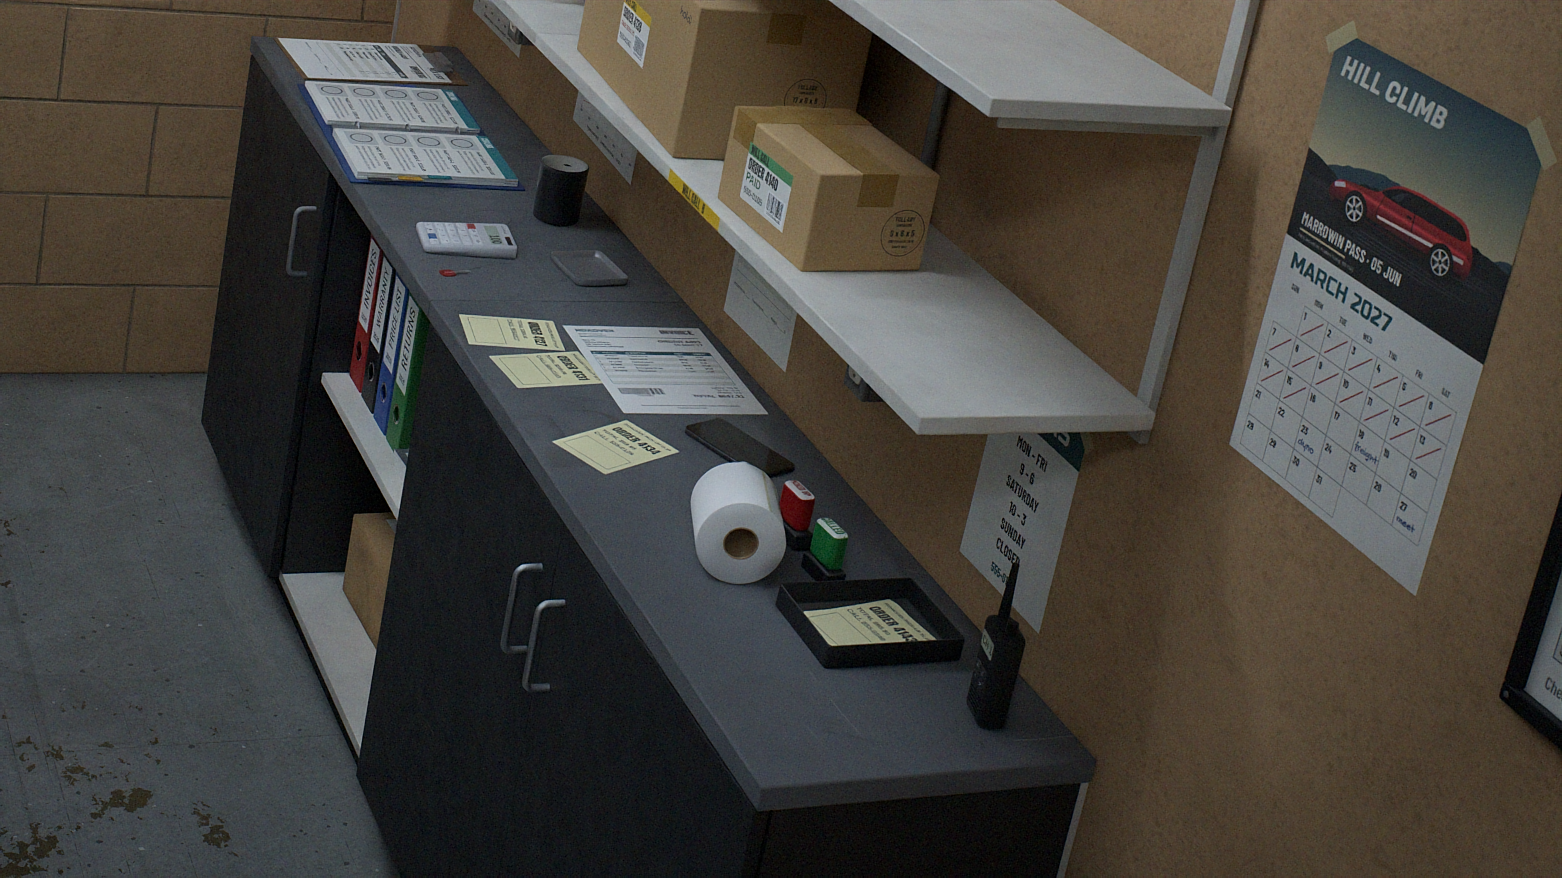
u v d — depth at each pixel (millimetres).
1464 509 2184
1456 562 2189
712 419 3323
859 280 2773
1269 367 2446
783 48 3068
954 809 2625
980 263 2965
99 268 5080
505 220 3927
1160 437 2610
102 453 4822
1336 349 2356
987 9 2679
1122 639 2651
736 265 3582
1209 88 2566
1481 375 2175
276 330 4340
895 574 3006
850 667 2771
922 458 3064
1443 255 2228
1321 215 2388
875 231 2790
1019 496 2854
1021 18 2668
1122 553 2660
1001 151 2936
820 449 3314
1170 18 2637
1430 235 2245
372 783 3696
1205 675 2514
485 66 4633
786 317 3427
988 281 2843
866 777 2561
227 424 4624
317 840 3756
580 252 3826
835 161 2784
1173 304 2577
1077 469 2748
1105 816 2660
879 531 3110
